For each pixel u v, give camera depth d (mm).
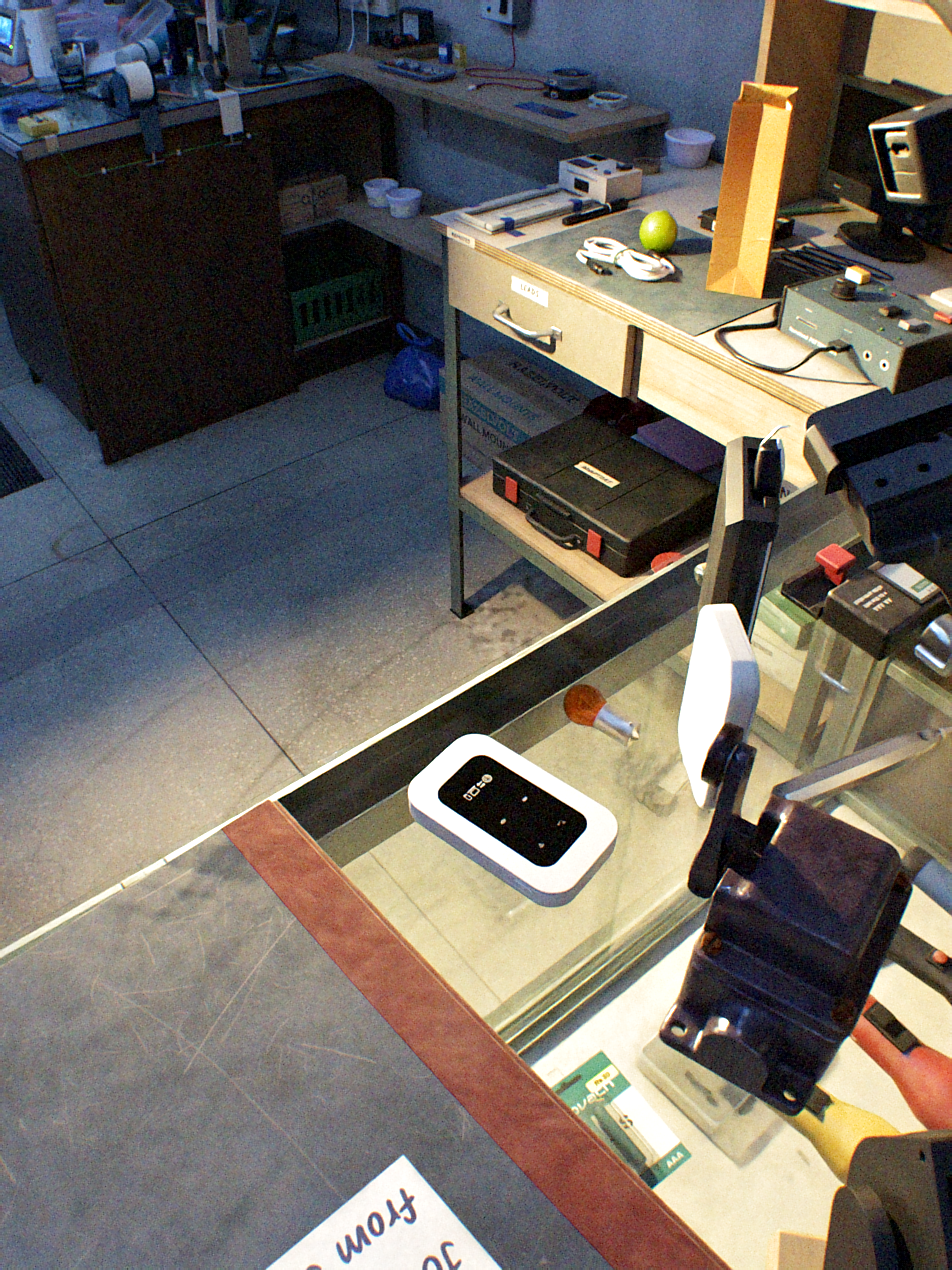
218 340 2451
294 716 1803
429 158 2394
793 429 1130
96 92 2239
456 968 1429
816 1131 595
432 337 2528
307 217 2471
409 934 1472
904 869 763
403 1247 335
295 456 2450
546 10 1885
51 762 1715
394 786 535
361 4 2285
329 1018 403
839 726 1083
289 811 522
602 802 1658
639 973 974
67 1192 346
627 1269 329
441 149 2342
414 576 2100
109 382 2316
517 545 1716
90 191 2044
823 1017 368
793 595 629
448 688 1856
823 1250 335
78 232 2075
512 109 1761
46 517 2267
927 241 1441
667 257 1366
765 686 1426
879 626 576
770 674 1436
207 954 424
